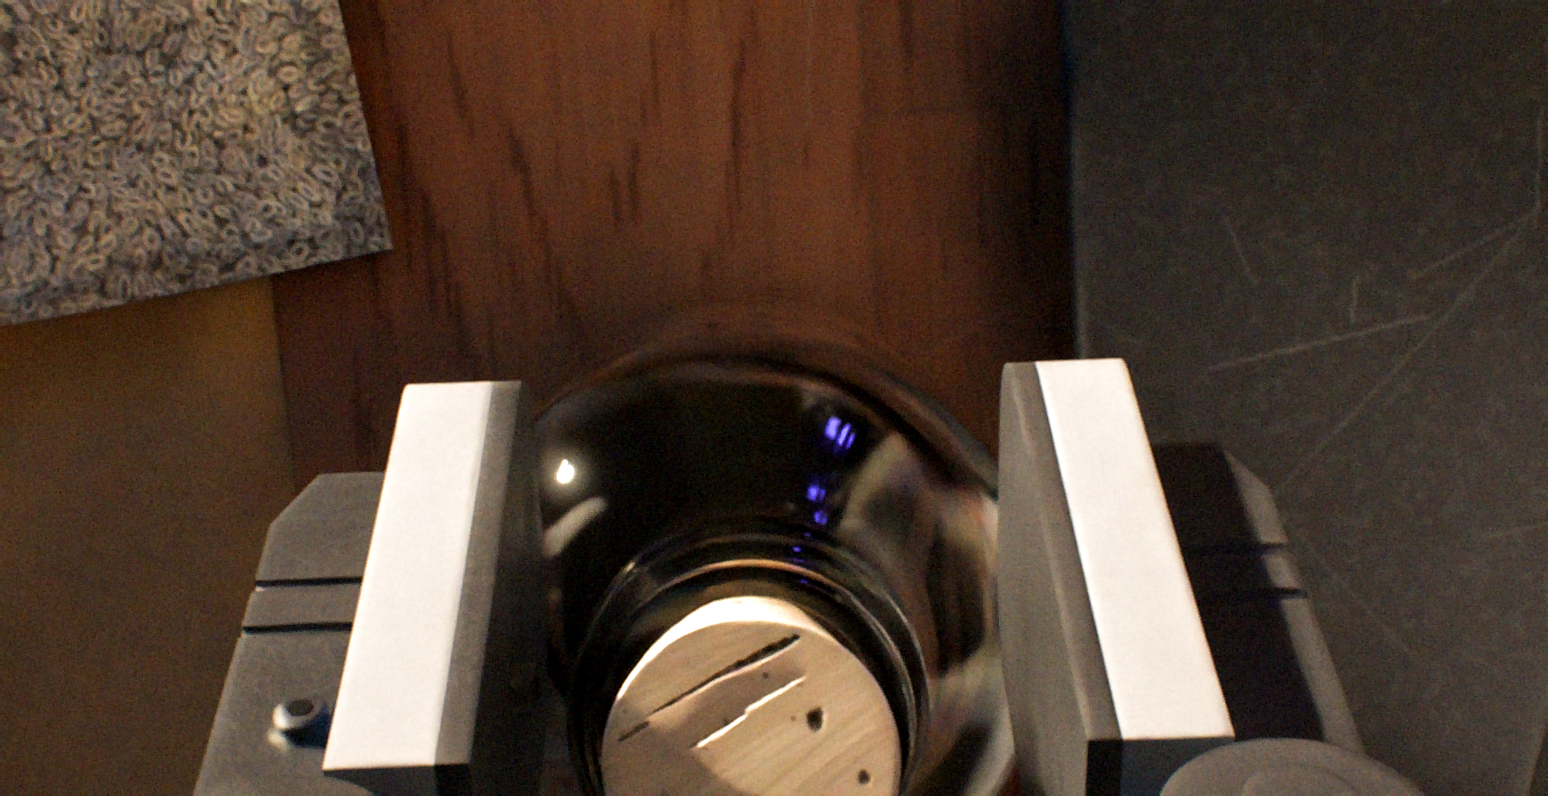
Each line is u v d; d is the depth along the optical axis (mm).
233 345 219
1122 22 209
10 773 223
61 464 220
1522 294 212
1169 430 213
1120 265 211
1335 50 210
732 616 121
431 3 217
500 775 121
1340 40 210
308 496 136
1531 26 210
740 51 218
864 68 218
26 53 204
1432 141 211
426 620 119
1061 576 120
